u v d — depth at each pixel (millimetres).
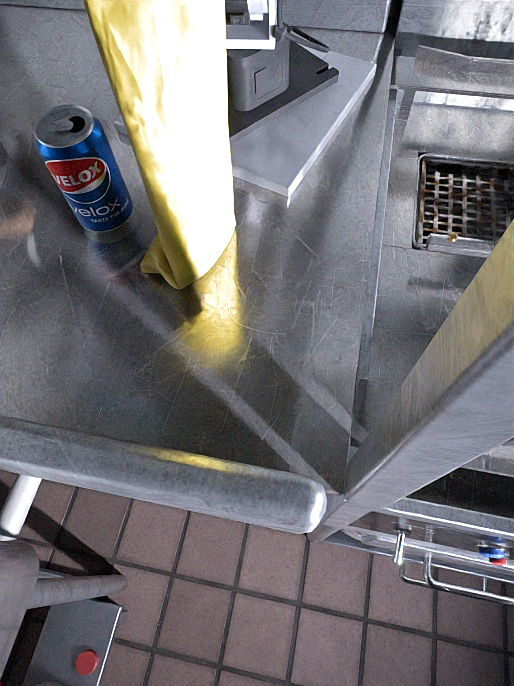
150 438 397
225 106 334
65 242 502
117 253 492
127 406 411
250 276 472
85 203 455
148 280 474
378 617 1062
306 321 445
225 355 431
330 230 496
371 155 546
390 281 581
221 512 340
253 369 423
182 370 426
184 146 342
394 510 365
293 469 380
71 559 1144
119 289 470
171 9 275
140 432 400
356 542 1051
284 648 1042
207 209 386
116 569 1129
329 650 1037
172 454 333
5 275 484
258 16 469
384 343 541
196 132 334
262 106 554
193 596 1096
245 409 406
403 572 994
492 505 454
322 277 468
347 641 1043
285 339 437
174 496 325
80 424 405
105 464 329
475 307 128
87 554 1149
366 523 464
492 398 134
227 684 1015
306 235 494
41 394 420
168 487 322
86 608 1005
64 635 984
